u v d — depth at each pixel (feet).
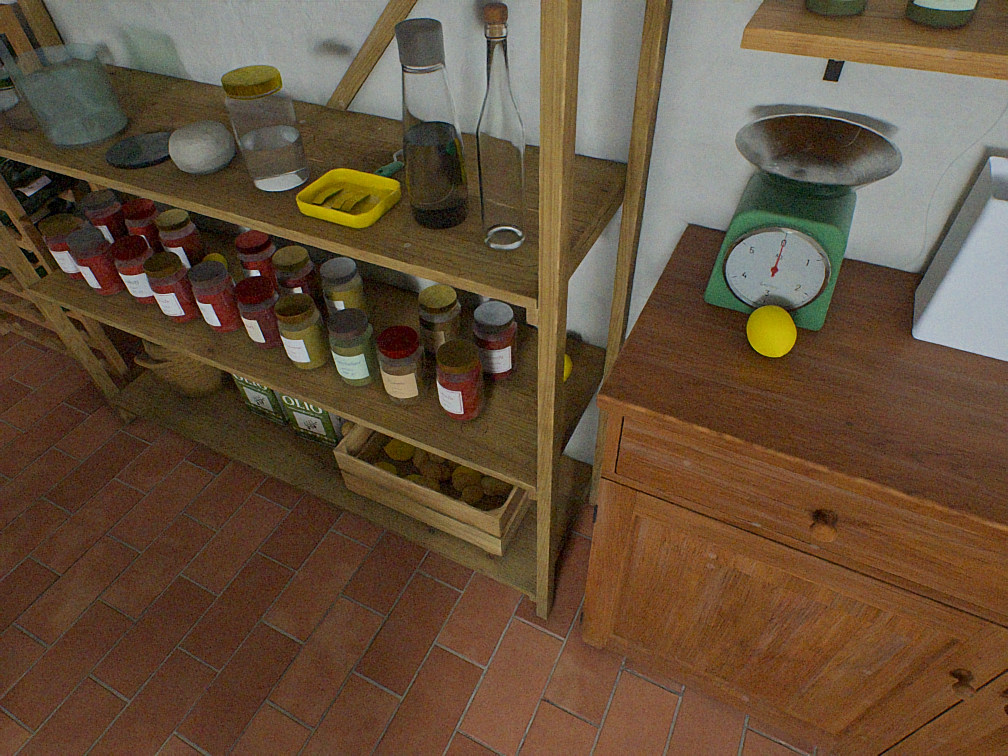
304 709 4.590
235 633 5.003
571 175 2.338
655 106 3.158
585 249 3.131
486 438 3.982
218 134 3.502
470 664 4.776
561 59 1.969
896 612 2.823
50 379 7.129
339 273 4.441
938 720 3.237
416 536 5.110
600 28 3.099
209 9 4.123
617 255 3.769
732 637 3.631
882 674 3.211
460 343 3.885
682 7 2.878
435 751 4.372
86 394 6.929
